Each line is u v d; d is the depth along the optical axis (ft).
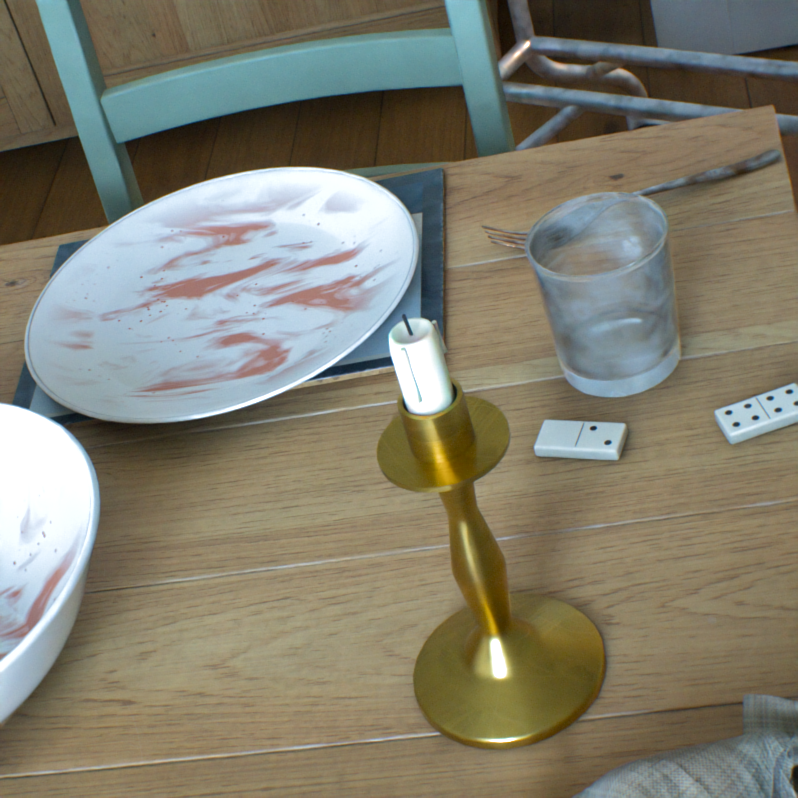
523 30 7.695
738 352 3.274
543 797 2.621
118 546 3.341
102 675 3.084
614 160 3.886
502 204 3.874
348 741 2.812
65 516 3.121
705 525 2.958
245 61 4.883
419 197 3.959
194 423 3.572
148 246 4.042
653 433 3.169
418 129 9.197
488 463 2.465
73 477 3.073
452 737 2.747
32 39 9.296
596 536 3.010
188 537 3.305
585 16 9.640
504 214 3.842
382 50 4.765
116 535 3.368
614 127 8.689
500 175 3.967
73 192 9.707
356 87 4.869
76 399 3.597
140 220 4.084
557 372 3.377
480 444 2.501
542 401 3.323
